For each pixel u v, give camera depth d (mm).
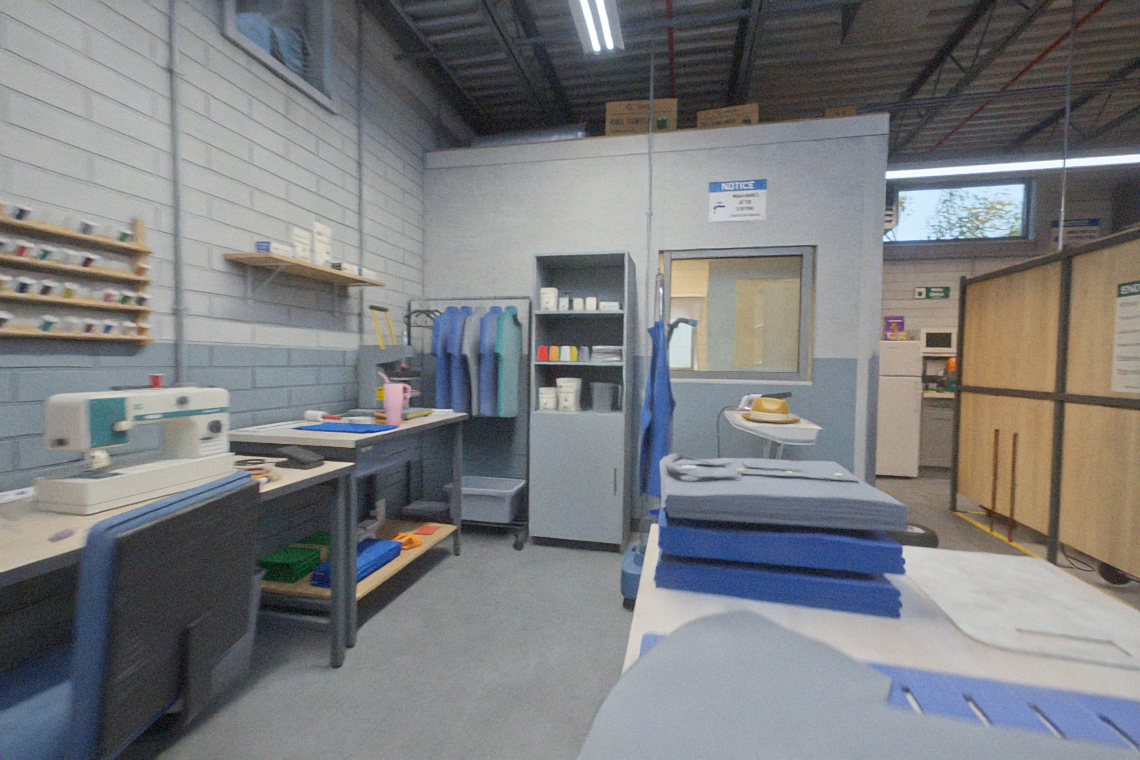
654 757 360
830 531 638
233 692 1740
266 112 2297
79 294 1612
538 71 4091
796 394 3163
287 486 1564
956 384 4003
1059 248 3026
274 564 2176
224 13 2064
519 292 3536
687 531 644
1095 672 499
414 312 3282
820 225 3102
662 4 3290
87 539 832
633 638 541
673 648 507
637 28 2931
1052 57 3855
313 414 2474
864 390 3079
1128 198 5023
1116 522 2567
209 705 1676
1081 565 2987
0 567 937
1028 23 2863
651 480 2322
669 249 3303
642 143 3319
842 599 606
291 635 2094
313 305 2605
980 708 435
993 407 3575
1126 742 400
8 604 1466
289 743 1514
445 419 2673
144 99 1790
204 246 2018
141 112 1782
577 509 3039
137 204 1773
